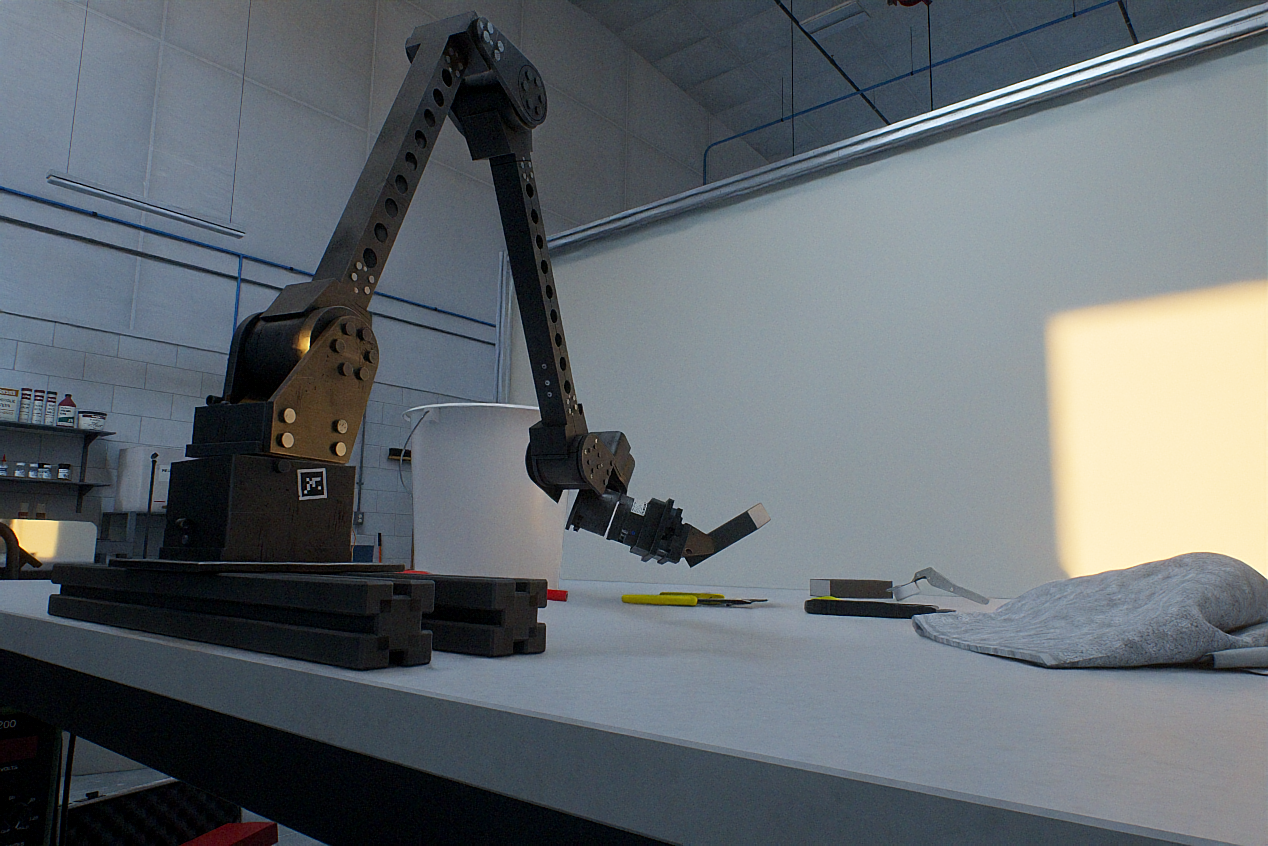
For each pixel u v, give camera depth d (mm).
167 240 6579
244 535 532
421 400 8252
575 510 1017
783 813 230
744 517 998
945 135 1461
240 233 6163
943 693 355
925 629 603
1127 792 205
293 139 7452
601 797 272
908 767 226
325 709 380
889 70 11310
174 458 6033
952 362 1404
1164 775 223
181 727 492
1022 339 1336
